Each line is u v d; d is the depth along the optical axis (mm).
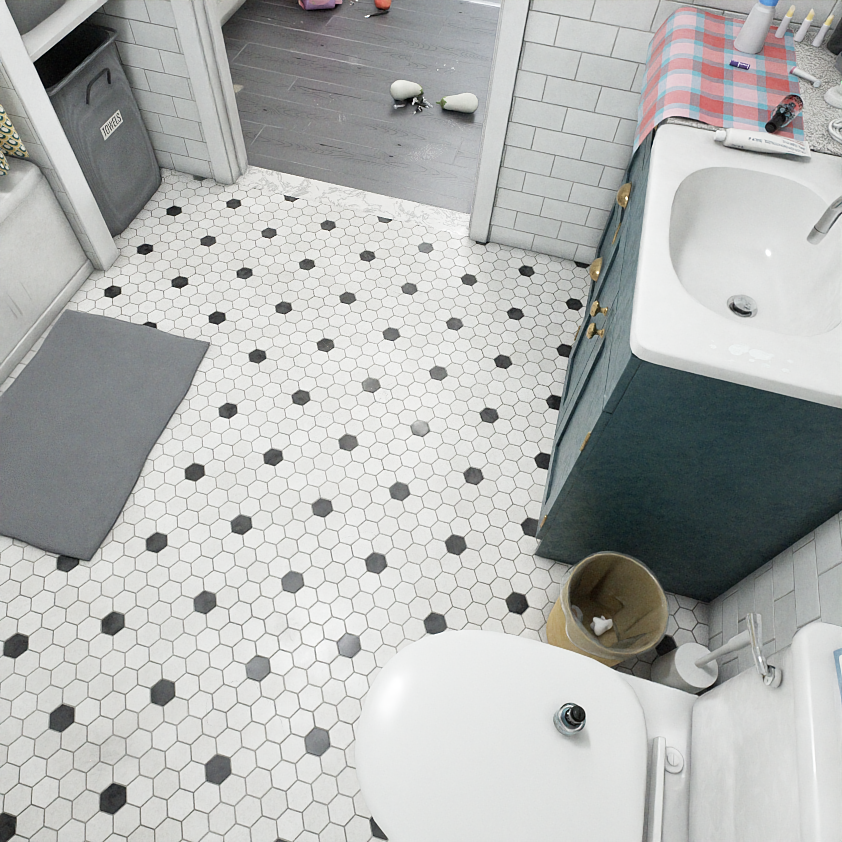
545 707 1006
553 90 1768
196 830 1264
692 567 1444
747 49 1407
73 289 2007
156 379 1847
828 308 1070
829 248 1122
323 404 1840
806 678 736
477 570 1590
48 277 1899
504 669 1036
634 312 976
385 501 1681
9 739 1334
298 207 2305
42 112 1661
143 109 2193
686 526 1305
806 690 729
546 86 1764
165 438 1750
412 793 934
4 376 1818
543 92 1781
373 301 2071
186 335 1953
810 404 931
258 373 1888
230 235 2208
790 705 761
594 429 1121
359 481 1709
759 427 1001
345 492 1689
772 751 776
